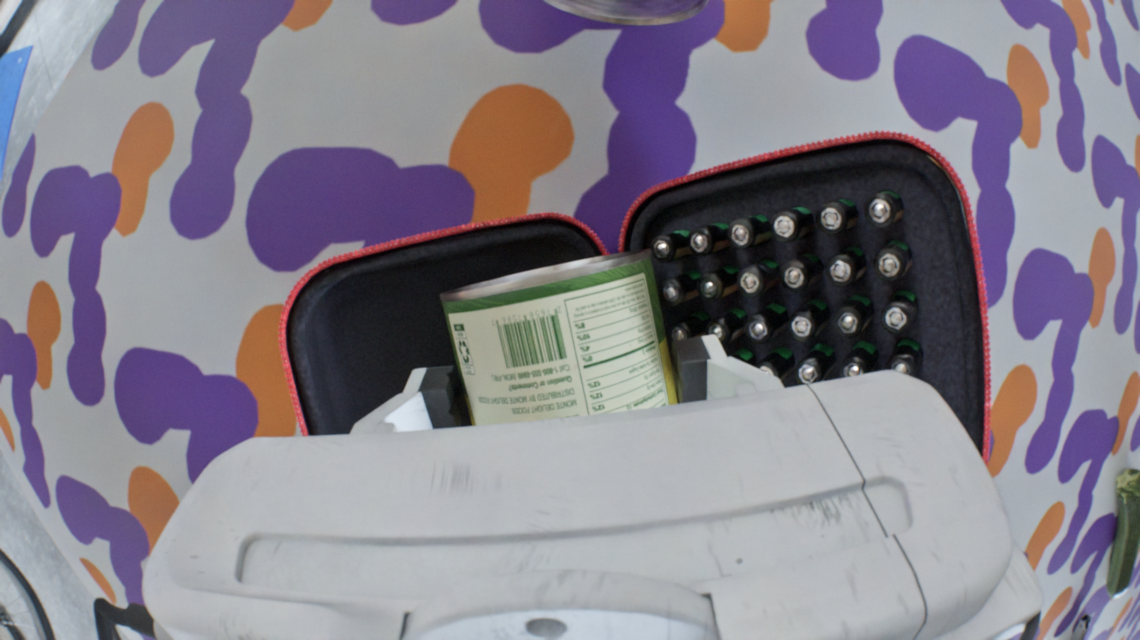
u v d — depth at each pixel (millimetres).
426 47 227
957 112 232
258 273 239
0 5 662
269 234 237
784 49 229
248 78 226
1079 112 230
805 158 157
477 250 211
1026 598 66
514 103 231
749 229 167
